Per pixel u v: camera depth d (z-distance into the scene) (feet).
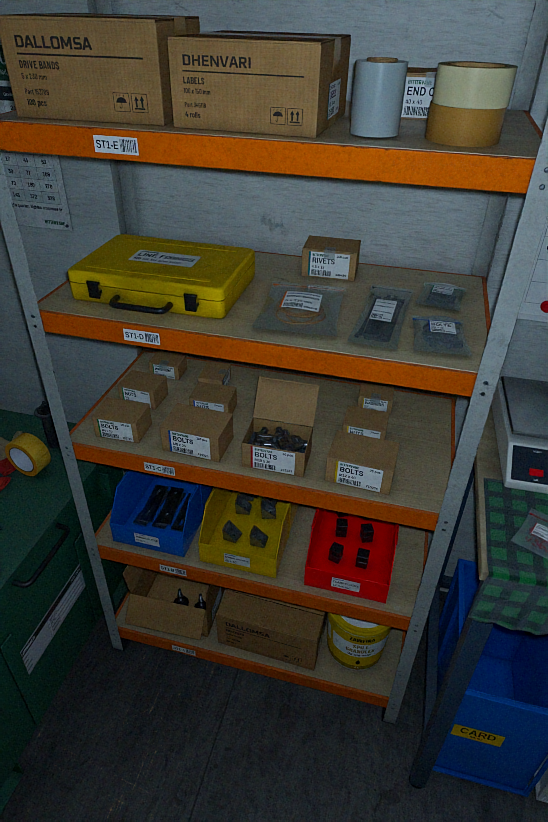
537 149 2.624
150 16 2.964
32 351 5.972
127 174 4.515
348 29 3.655
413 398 4.884
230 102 2.769
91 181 4.710
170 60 2.741
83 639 5.643
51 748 5.186
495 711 4.364
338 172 2.705
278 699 5.581
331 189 4.250
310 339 3.414
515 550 3.293
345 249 4.055
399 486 3.998
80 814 4.773
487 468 3.872
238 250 4.005
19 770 4.968
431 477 4.078
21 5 4.078
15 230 3.348
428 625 5.586
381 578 4.770
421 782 4.890
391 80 2.606
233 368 5.232
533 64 3.452
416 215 4.199
